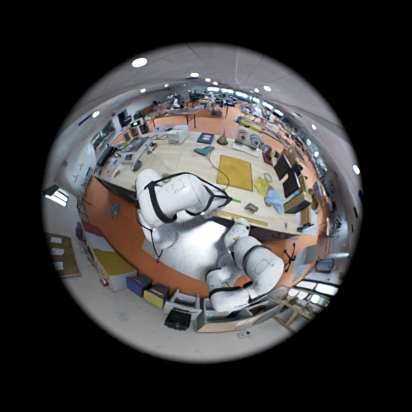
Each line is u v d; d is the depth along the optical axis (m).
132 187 0.672
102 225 1.370
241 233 0.326
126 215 1.497
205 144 0.819
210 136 0.867
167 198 0.198
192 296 0.943
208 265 0.554
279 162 0.638
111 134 2.313
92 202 1.572
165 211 0.203
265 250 0.178
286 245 1.286
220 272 0.309
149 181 0.230
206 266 0.551
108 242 1.252
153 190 0.207
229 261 0.412
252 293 0.119
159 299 0.608
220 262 0.495
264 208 0.621
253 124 1.397
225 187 0.669
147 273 1.157
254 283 0.128
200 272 0.535
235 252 0.254
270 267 0.118
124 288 0.518
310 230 0.651
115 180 0.710
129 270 0.892
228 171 0.708
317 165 2.003
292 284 0.681
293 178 0.511
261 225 0.581
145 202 0.210
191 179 0.208
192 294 1.058
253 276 0.138
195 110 1.577
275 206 0.609
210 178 0.691
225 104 2.084
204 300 0.875
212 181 0.683
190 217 0.660
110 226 1.392
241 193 0.656
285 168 0.574
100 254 0.553
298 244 1.232
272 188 0.672
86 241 0.377
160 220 0.212
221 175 0.694
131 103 1.565
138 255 1.265
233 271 0.303
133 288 0.603
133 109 2.393
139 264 1.204
